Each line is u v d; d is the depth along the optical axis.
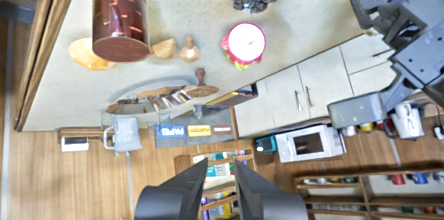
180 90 0.934
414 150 1.746
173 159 1.757
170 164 1.728
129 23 0.319
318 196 2.250
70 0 0.390
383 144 1.889
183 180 0.129
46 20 0.450
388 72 1.412
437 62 0.188
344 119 0.220
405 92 0.211
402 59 0.200
